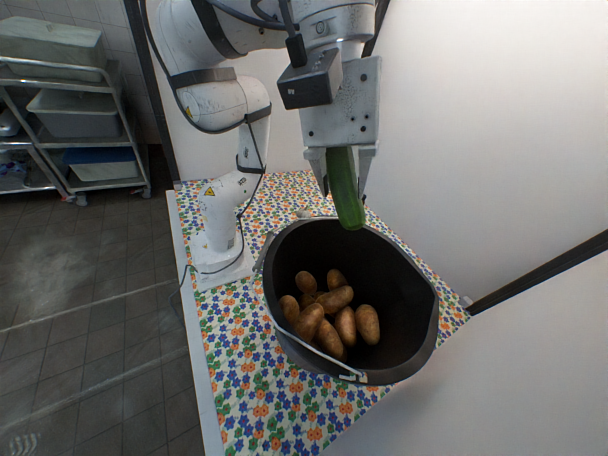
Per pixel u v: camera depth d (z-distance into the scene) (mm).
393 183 884
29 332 995
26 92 1512
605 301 253
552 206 509
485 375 272
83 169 1435
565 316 283
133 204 1697
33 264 1214
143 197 1731
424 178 767
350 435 378
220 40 234
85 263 1282
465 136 633
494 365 282
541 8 462
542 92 486
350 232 508
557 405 158
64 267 1239
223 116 324
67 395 877
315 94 153
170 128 722
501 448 155
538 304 395
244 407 418
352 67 202
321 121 242
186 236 682
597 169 442
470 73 592
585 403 145
